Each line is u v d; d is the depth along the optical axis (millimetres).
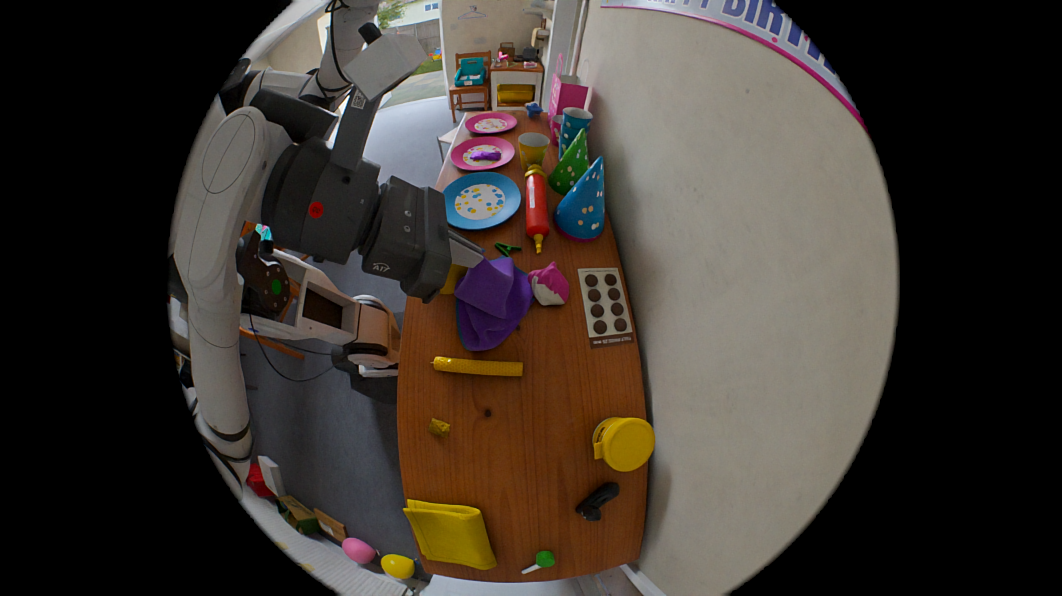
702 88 164
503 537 198
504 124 654
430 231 171
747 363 155
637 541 186
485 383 320
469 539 170
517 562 168
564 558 176
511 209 450
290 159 68
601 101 489
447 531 177
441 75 3438
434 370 320
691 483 177
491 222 431
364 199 116
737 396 158
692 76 170
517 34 1522
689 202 253
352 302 457
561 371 338
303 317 292
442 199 207
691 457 199
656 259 347
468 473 252
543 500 239
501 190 486
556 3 691
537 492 246
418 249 157
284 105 51
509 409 306
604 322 374
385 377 864
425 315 358
